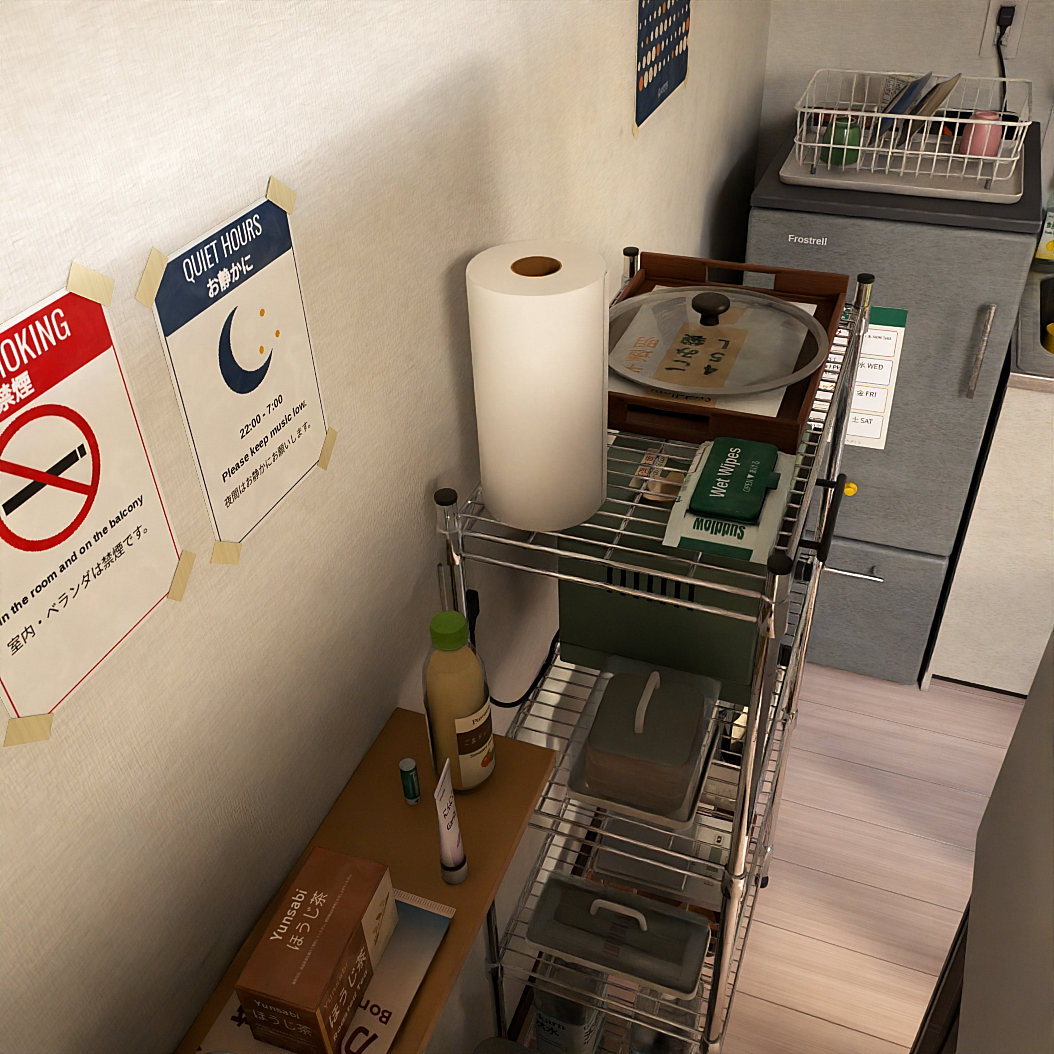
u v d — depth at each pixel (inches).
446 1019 54.92
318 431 30.75
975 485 81.77
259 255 26.35
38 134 19.27
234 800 30.41
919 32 83.70
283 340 28.11
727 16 71.61
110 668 24.09
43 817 22.94
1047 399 73.72
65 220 20.26
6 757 21.55
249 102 24.86
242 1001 27.85
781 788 71.82
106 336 21.85
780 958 74.23
